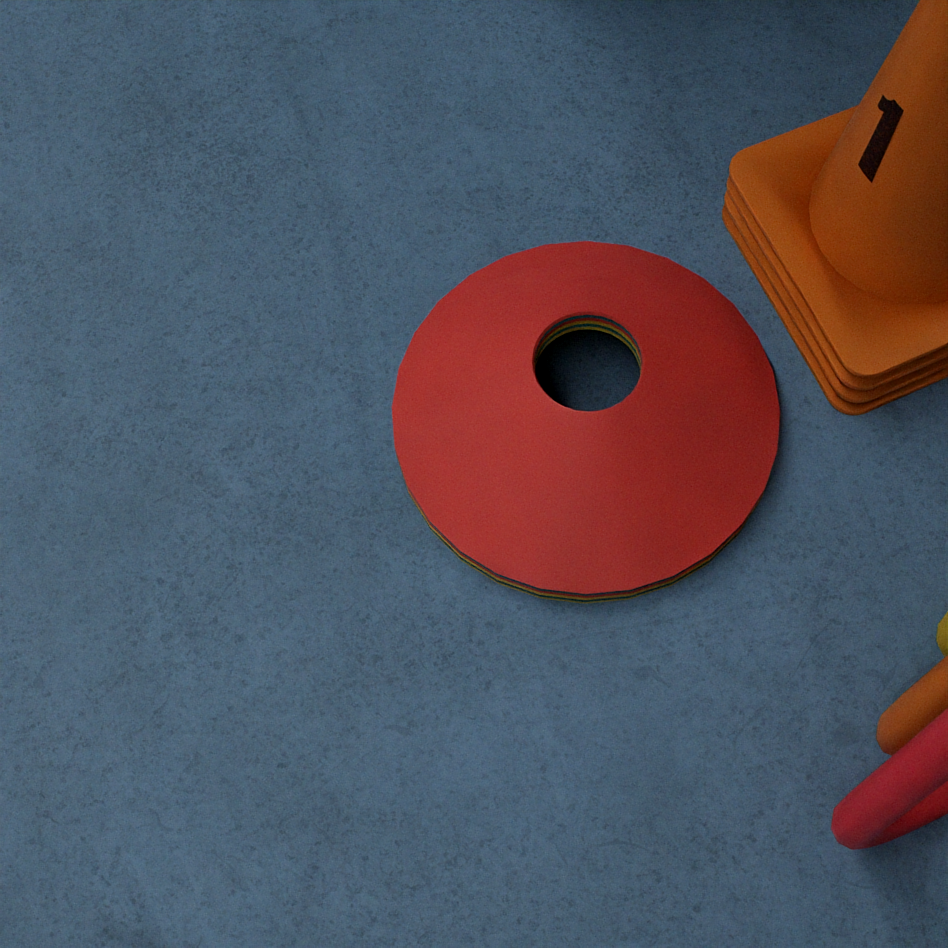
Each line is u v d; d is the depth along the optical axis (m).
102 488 0.834
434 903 0.757
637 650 0.797
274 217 0.888
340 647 0.802
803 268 0.817
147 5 0.943
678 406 0.786
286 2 0.940
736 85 0.911
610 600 0.806
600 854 0.763
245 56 0.927
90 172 0.902
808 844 0.762
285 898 0.759
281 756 0.783
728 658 0.794
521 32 0.927
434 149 0.900
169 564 0.819
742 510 0.804
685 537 0.795
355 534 0.822
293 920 0.756
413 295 0.868
